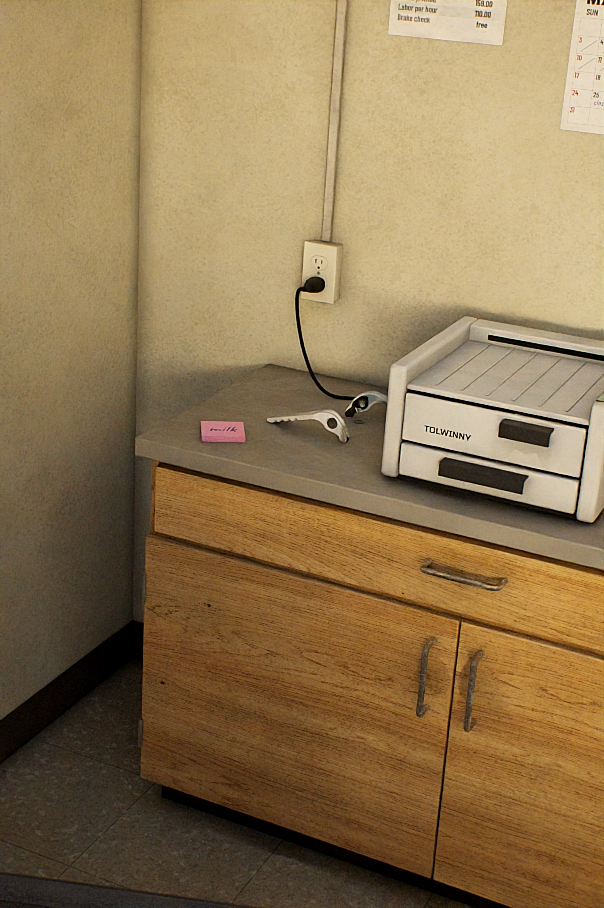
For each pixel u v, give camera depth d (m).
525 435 2.138
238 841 2.647
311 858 2.613
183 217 2.835
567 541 2.120
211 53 2.696
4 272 2.505
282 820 2.554
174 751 2.617
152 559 2.500
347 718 2.420
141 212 2.874
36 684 2.899
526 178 2.502
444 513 2.197
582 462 2.193
